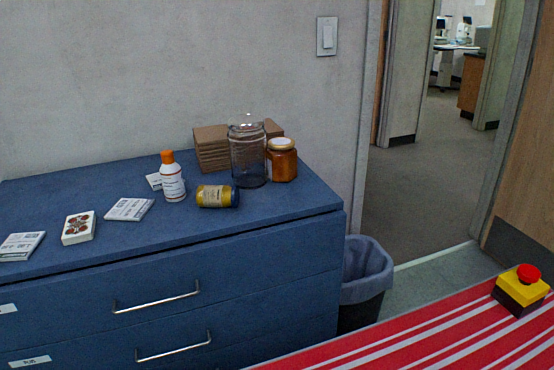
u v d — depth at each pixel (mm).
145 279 607
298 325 828
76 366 645
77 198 760
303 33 981
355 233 1430
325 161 1220
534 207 1499
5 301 526
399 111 3128
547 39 1277
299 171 851
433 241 1961
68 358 629
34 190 802
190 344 727
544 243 1472
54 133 864
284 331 819
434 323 551
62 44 778
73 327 599
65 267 561
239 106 1015
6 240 600
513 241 1643
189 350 735
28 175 883
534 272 536
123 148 950
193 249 619
